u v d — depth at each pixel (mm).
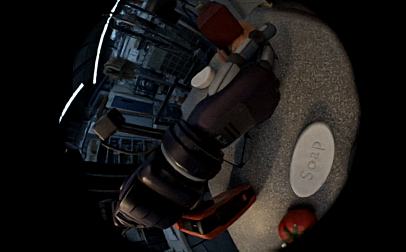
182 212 73
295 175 91
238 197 119
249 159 167
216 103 73
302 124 118
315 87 108
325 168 70
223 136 79
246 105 72
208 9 117
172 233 598
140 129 77
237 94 69
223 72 75
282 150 132
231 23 112
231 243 820
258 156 156
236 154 188
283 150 130
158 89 5077
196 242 1230
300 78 126
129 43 3388
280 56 153
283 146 132
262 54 72
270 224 105
